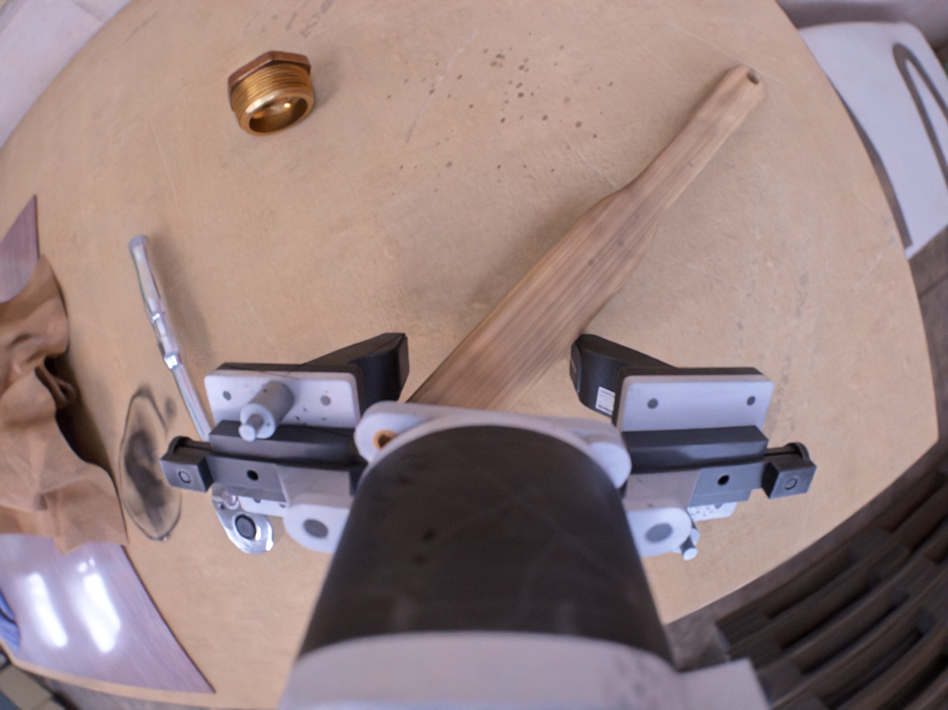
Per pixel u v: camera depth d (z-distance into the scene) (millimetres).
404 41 205
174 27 214
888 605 774
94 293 227
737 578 206
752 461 100
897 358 192
